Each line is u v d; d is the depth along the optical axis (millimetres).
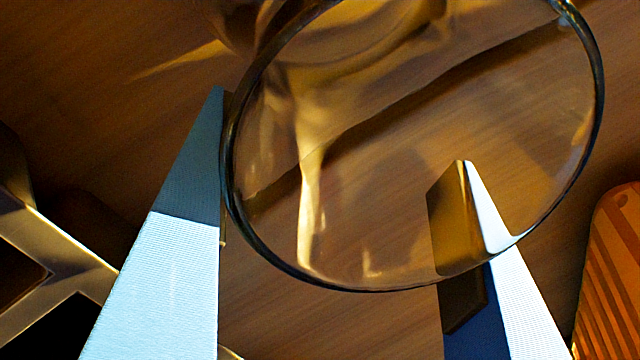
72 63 197
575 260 287
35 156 211
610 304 248
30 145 208
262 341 275
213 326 110
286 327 273
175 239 117
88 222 204
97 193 222
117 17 193
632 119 252
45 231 164
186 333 108
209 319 111
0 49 190
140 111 210
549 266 286
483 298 141
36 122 204
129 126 212
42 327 227
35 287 172
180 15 196
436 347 299
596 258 283
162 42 200
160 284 111
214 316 112
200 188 126
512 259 147
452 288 149
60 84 200
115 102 207
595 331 266
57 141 209
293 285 262
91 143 212
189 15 197
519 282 144
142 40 198
